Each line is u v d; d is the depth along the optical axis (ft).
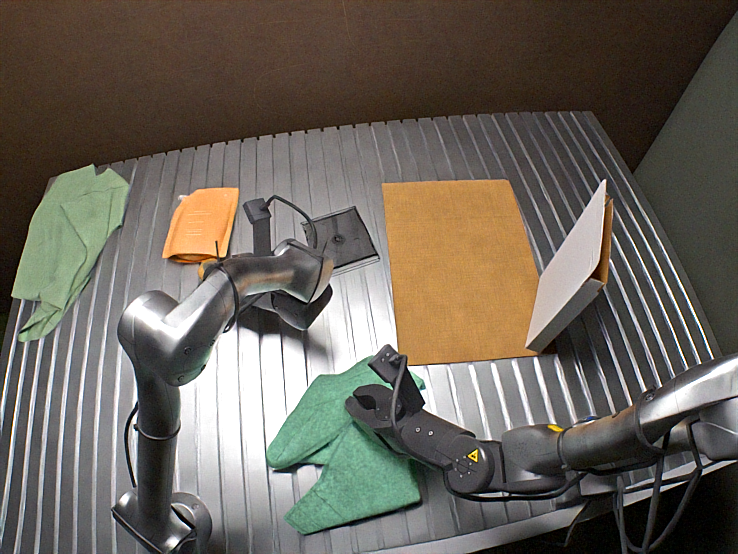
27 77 2.712
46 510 1.959
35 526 1.909
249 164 3.218
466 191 3.036
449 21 2.982
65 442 2.168
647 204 3.007
